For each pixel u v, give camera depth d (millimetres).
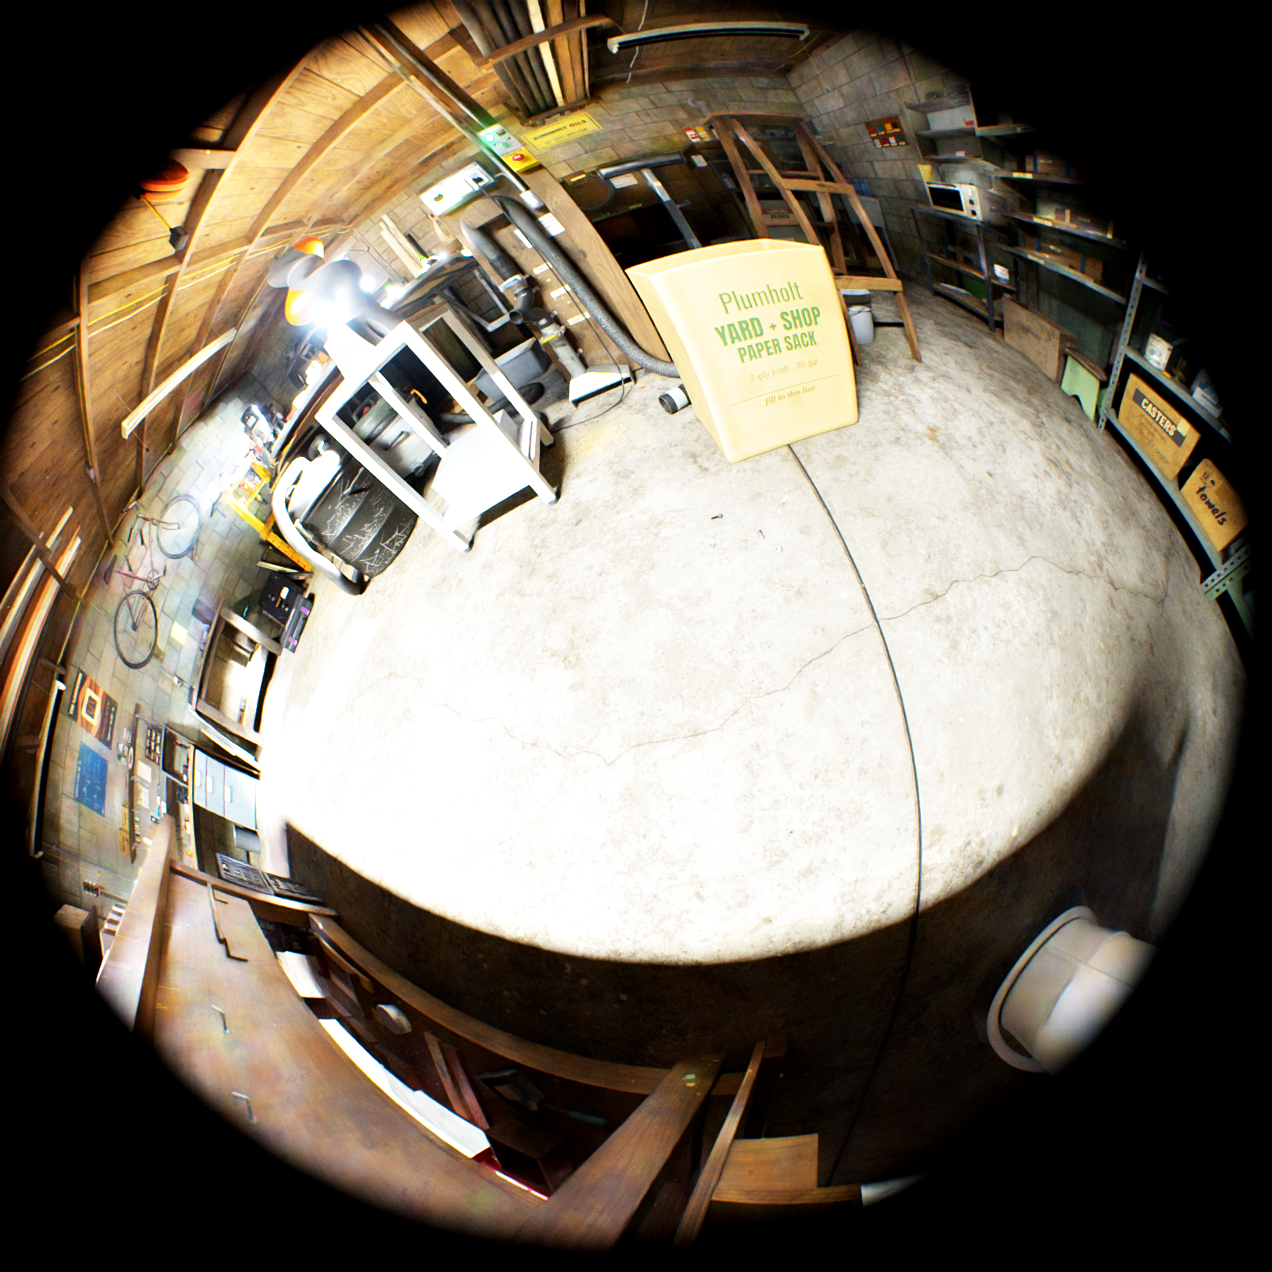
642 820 575
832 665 556
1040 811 176
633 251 1947
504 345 2528
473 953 526
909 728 442
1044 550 347
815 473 742
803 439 802
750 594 688
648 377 1277
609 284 925
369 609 1407
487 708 839
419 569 1316
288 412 2540
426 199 418
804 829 454
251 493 1847
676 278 464
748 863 465
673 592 766
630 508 939
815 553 661
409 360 2617
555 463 1214
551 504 1088
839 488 697
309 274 332
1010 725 314
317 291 369
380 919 649
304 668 1626
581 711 730
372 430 1383
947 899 235
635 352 1133
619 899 513
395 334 549
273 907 432
